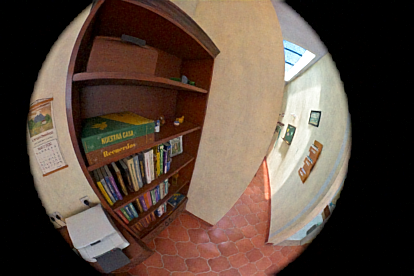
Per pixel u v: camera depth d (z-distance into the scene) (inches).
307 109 36.18
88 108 12.80
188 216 48.98
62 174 8.11
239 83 23.23
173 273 13.12
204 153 34.89
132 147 13.93
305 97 38.20
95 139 8.57
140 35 12.43
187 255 24.69
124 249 10.02
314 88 23.59
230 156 29.68
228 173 31.16
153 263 16.84
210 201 38.45
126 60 9.36
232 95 25.31
